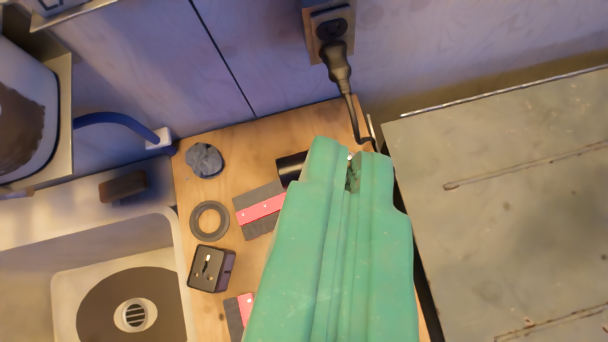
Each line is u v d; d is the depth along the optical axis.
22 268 0.841
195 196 0.602
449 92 0.719
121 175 0.674
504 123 0.566
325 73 0.540
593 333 0.466
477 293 0.503
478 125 0.570
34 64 0.313
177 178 0.615
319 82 0.563
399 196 0.575
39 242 0.666
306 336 0.059
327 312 0.064
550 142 0.548
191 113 0.563
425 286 0.584
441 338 0.553
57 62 0.355
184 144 0.631
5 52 0.276
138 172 0.631
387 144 0.580
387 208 0.086
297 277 0.066
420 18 0.456
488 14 0.477
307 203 0.081
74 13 0.225
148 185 0.661
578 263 0.495
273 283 0.065
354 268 0.072
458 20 0.478
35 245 0.679
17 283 0.851
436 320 0.560
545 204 0.524
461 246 0.524
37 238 0.661
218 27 0.390
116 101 0.479
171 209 0.643
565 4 0.487
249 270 0.557
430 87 0.675
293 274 0.067
